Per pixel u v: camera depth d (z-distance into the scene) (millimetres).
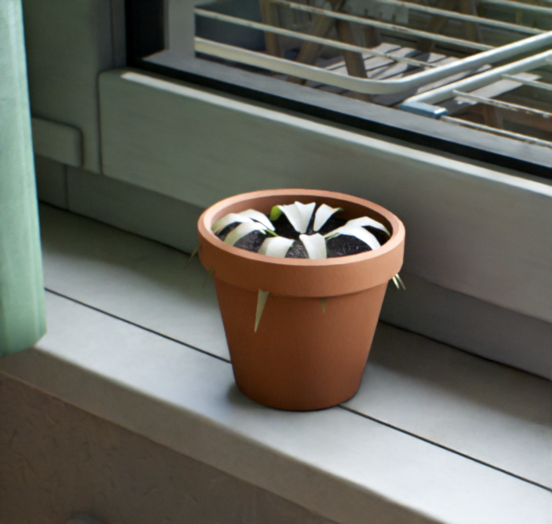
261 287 665
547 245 710
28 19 884
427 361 781
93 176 931
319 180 785
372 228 741
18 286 582
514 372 775
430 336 805
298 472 675
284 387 706
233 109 810
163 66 870
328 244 718
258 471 692
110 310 816
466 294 752
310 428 700
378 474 663
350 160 767
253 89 832
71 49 870
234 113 808
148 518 857
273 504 784
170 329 797
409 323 810
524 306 731
